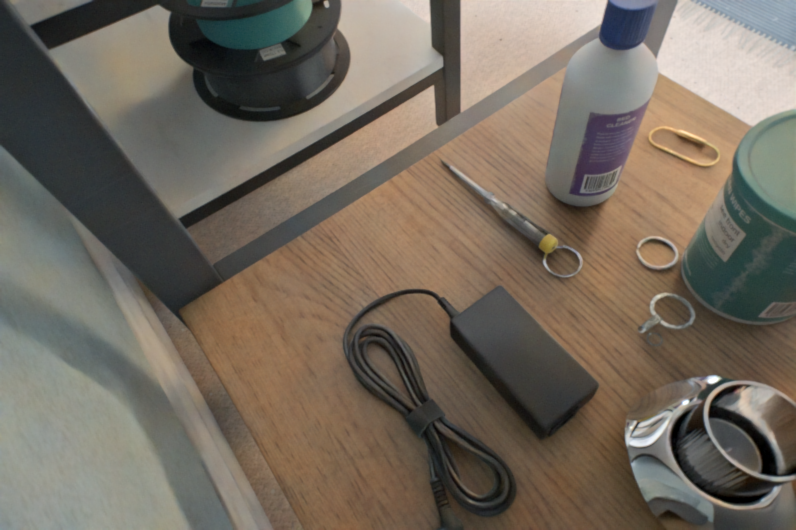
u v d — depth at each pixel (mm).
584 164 435
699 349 407
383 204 500
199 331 447
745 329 412
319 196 790
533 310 432
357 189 536
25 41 278
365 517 365
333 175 809
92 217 359
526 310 404
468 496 360
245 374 424
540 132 530
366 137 844
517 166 510
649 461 346
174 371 597
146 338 608
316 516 368
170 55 750
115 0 454
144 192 369
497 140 529
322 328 439
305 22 651
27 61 284
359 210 498
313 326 440
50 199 668
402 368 412
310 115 675
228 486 526
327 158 827
